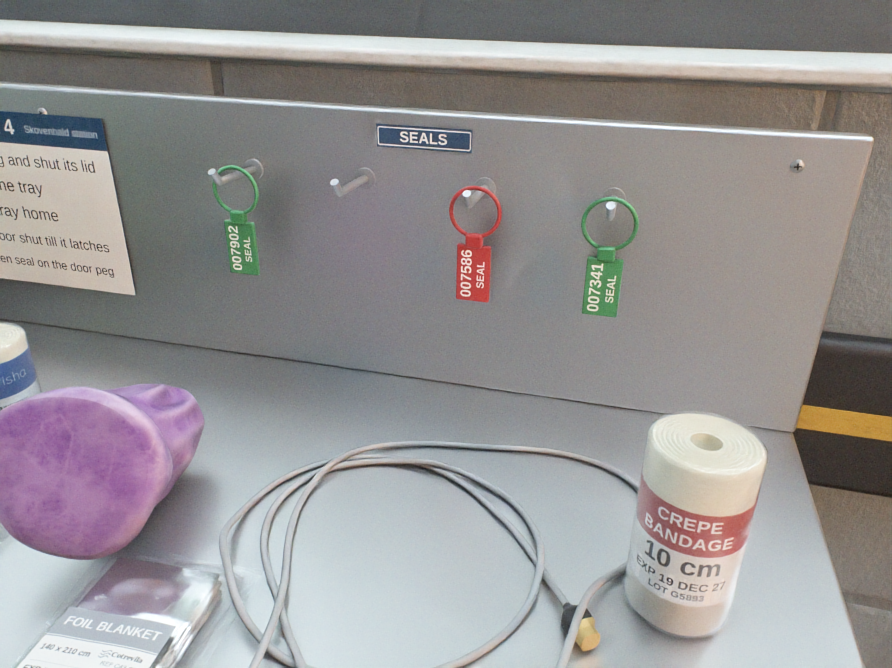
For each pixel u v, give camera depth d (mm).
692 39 566
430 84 531
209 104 535
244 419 535
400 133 507
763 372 516
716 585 346
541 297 534
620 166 480
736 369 520
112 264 617
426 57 506
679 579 346
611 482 475
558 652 355
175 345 640
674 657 353
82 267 626
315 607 377
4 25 633
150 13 667
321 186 540
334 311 584
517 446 502
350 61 521
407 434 521
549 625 369
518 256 525
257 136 536
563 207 501
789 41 550
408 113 501
